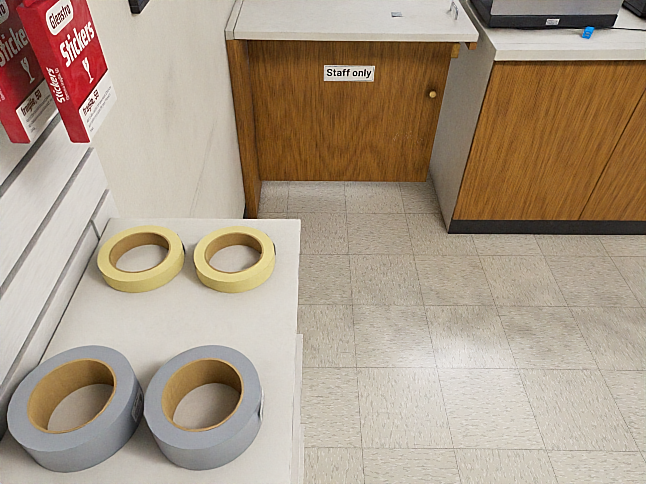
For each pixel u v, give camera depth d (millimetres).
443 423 1694
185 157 1288
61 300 629
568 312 2060
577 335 1975
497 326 2000
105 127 801
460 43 2235
